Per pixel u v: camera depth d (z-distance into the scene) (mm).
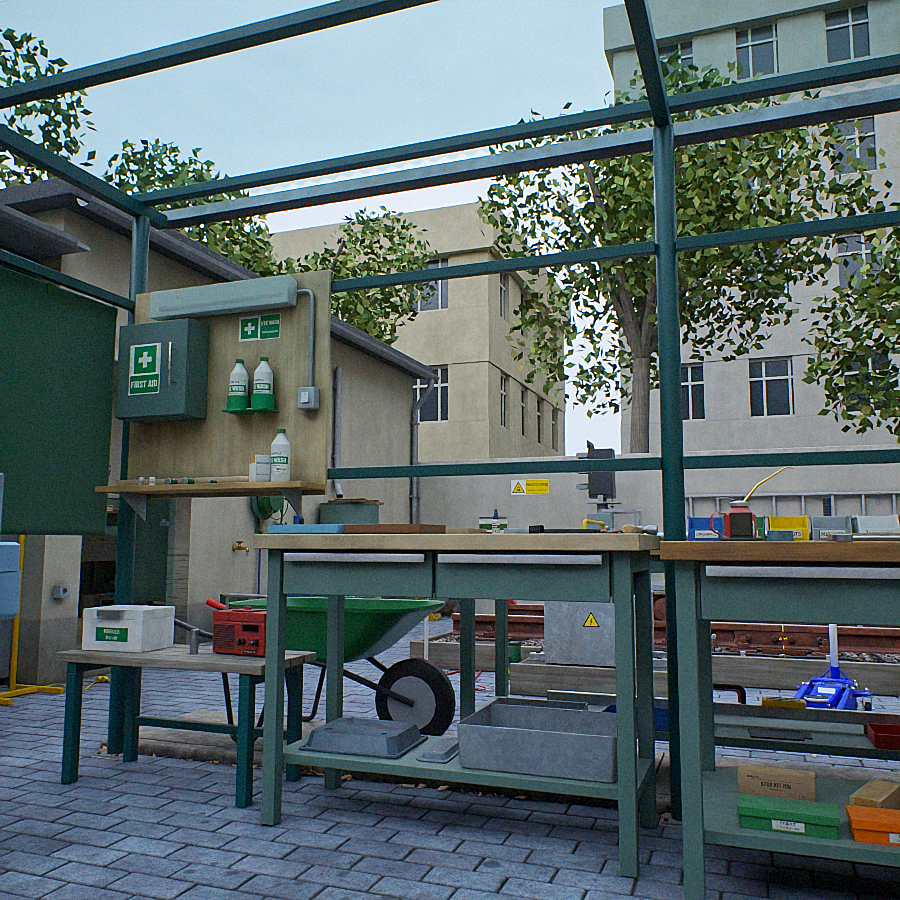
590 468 2669
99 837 2333
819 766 2950
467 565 2302
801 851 1817
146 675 5187
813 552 1791
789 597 1837
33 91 2631
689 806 1862
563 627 4582
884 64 2494
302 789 2794
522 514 9482
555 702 2994
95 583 9539
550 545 2182
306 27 2301
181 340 3129
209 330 3248
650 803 2424
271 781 2445
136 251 3454
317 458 3012
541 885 2010
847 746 2510
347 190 3320
